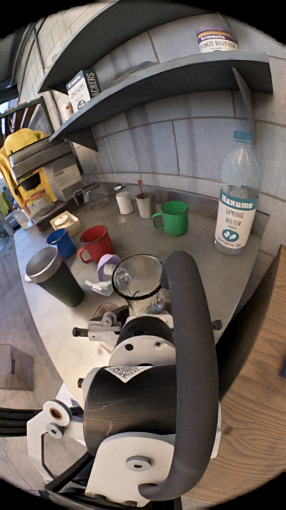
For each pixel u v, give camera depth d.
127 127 0.468
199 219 0.502
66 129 0.418
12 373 0.679
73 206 0.793
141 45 0.143
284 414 0.077
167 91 0.228
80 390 0.211
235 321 0.637
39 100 0.555
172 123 0.354
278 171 0.238
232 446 0.079
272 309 0.234
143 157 0.535
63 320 0.334
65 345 0.286
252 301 0.477
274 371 0.151
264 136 0.206
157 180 0.574
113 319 0.165
